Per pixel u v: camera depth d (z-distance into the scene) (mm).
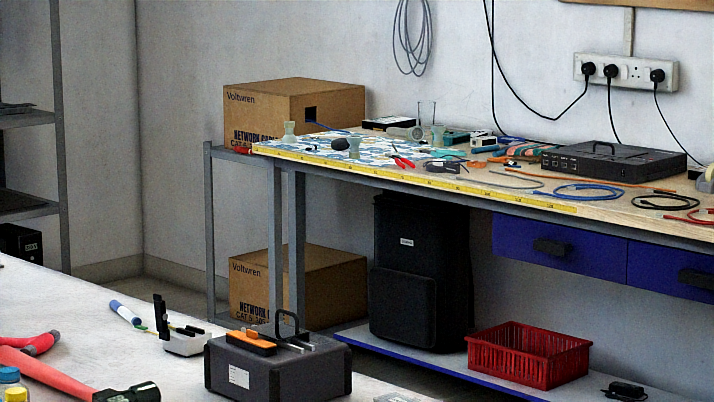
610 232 3397
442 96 4510
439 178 3715
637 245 3345
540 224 3547
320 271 4656
